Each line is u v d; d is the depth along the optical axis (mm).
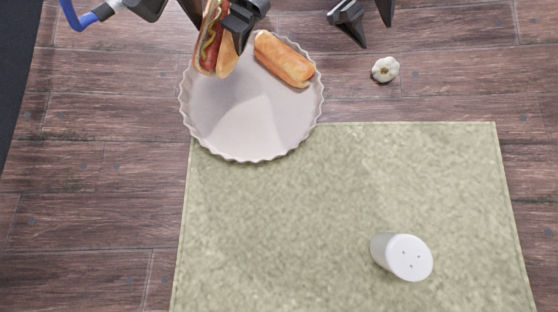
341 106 568
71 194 537
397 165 530
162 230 515
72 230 521
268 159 496
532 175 524
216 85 579
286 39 568
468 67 580
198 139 511
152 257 504
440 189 517
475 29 601
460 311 469
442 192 515
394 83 577
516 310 469
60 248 514
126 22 630
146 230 516
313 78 564
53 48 616
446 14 612
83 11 638
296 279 484
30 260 511
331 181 525
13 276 506
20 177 548
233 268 491
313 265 489
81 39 621
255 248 498
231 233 506
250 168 536
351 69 589
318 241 498
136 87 591
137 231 516
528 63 578
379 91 574
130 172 545
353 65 591
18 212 532
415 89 572
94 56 610
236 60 384
